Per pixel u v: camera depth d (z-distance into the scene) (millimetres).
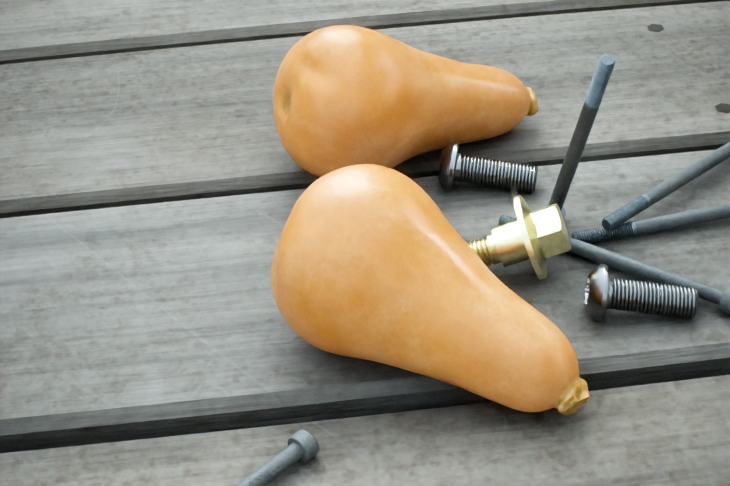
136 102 689
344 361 523
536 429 490
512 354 479
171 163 642
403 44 610
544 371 478
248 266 574
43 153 654
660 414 493
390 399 514
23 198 624
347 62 584
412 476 474
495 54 715
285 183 631
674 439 483
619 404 498
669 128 650
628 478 469
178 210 609
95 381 519
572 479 469
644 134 647
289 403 511
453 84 612
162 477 478
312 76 589
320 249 485
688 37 723
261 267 573
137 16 765
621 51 713
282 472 478
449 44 725
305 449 475
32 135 668
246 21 755
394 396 514
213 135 661
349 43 589
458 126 617
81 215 609
